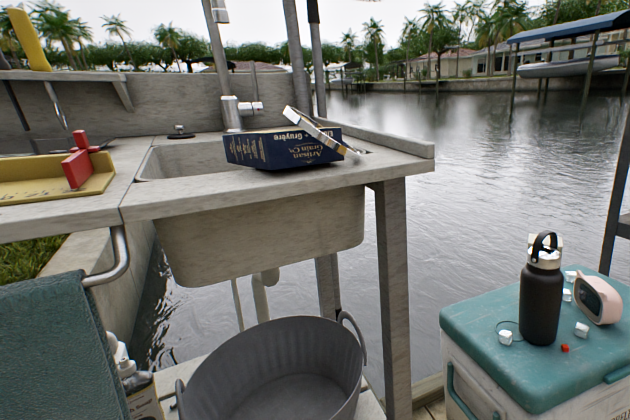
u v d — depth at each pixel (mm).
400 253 578
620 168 1250
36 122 785
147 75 833
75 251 2875
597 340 925
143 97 840
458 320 1006
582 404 862
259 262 560
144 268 4160
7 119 768
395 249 571
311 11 904
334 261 1125
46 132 794
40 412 384
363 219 634
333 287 1155
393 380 649
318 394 893
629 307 1045
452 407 1107
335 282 1148
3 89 756
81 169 434
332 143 460
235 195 412
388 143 611
